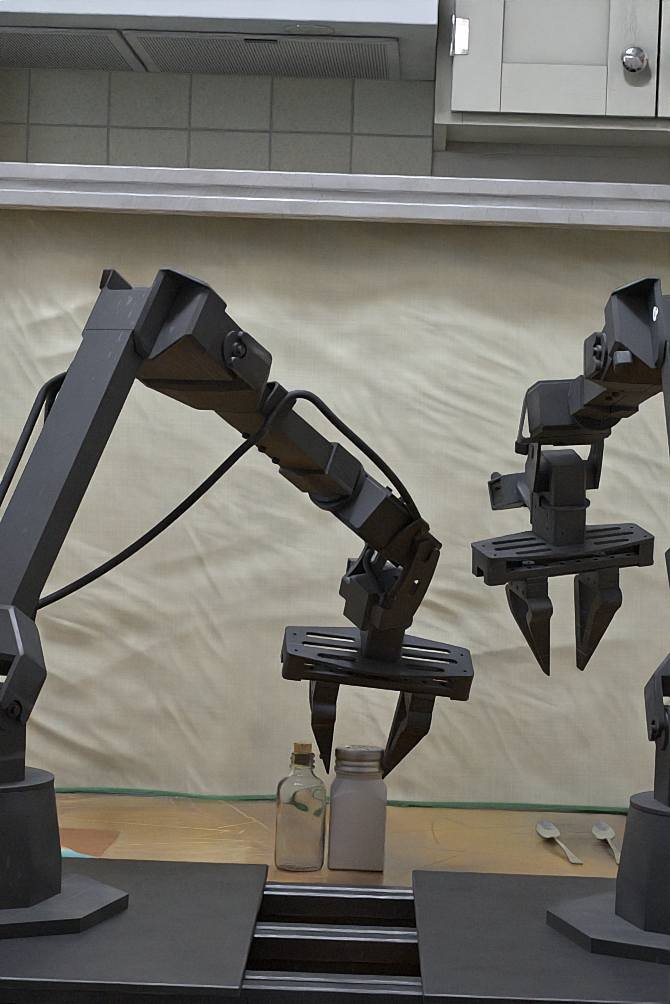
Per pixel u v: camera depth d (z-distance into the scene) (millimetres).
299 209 2257
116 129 3341
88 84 3341
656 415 2318
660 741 1509
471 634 2322
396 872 1963
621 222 2252
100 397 1589
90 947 1422
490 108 3006
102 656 2333
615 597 2029
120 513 2329
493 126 3037
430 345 2308
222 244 2312
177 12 2876
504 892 1641
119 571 2331
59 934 1455
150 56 3148
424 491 2313
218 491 2314
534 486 2009
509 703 2330
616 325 1650
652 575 2323
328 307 2314
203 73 3285
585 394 1851
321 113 3331
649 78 2998
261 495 2314
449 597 2317
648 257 2313
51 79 3342
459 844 2108
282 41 2988
